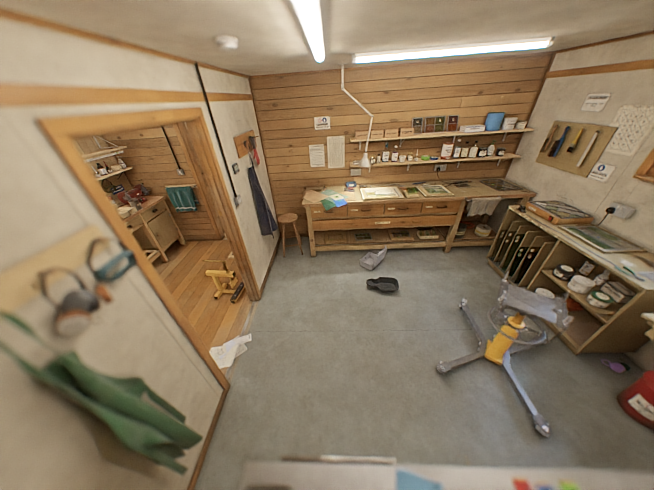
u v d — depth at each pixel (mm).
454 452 1427
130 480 969
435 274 2817
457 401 1658
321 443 1504
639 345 1745
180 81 1386
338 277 2881
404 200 2698
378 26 1048
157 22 807
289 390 1792
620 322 1595
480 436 1484
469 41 1538
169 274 3152
